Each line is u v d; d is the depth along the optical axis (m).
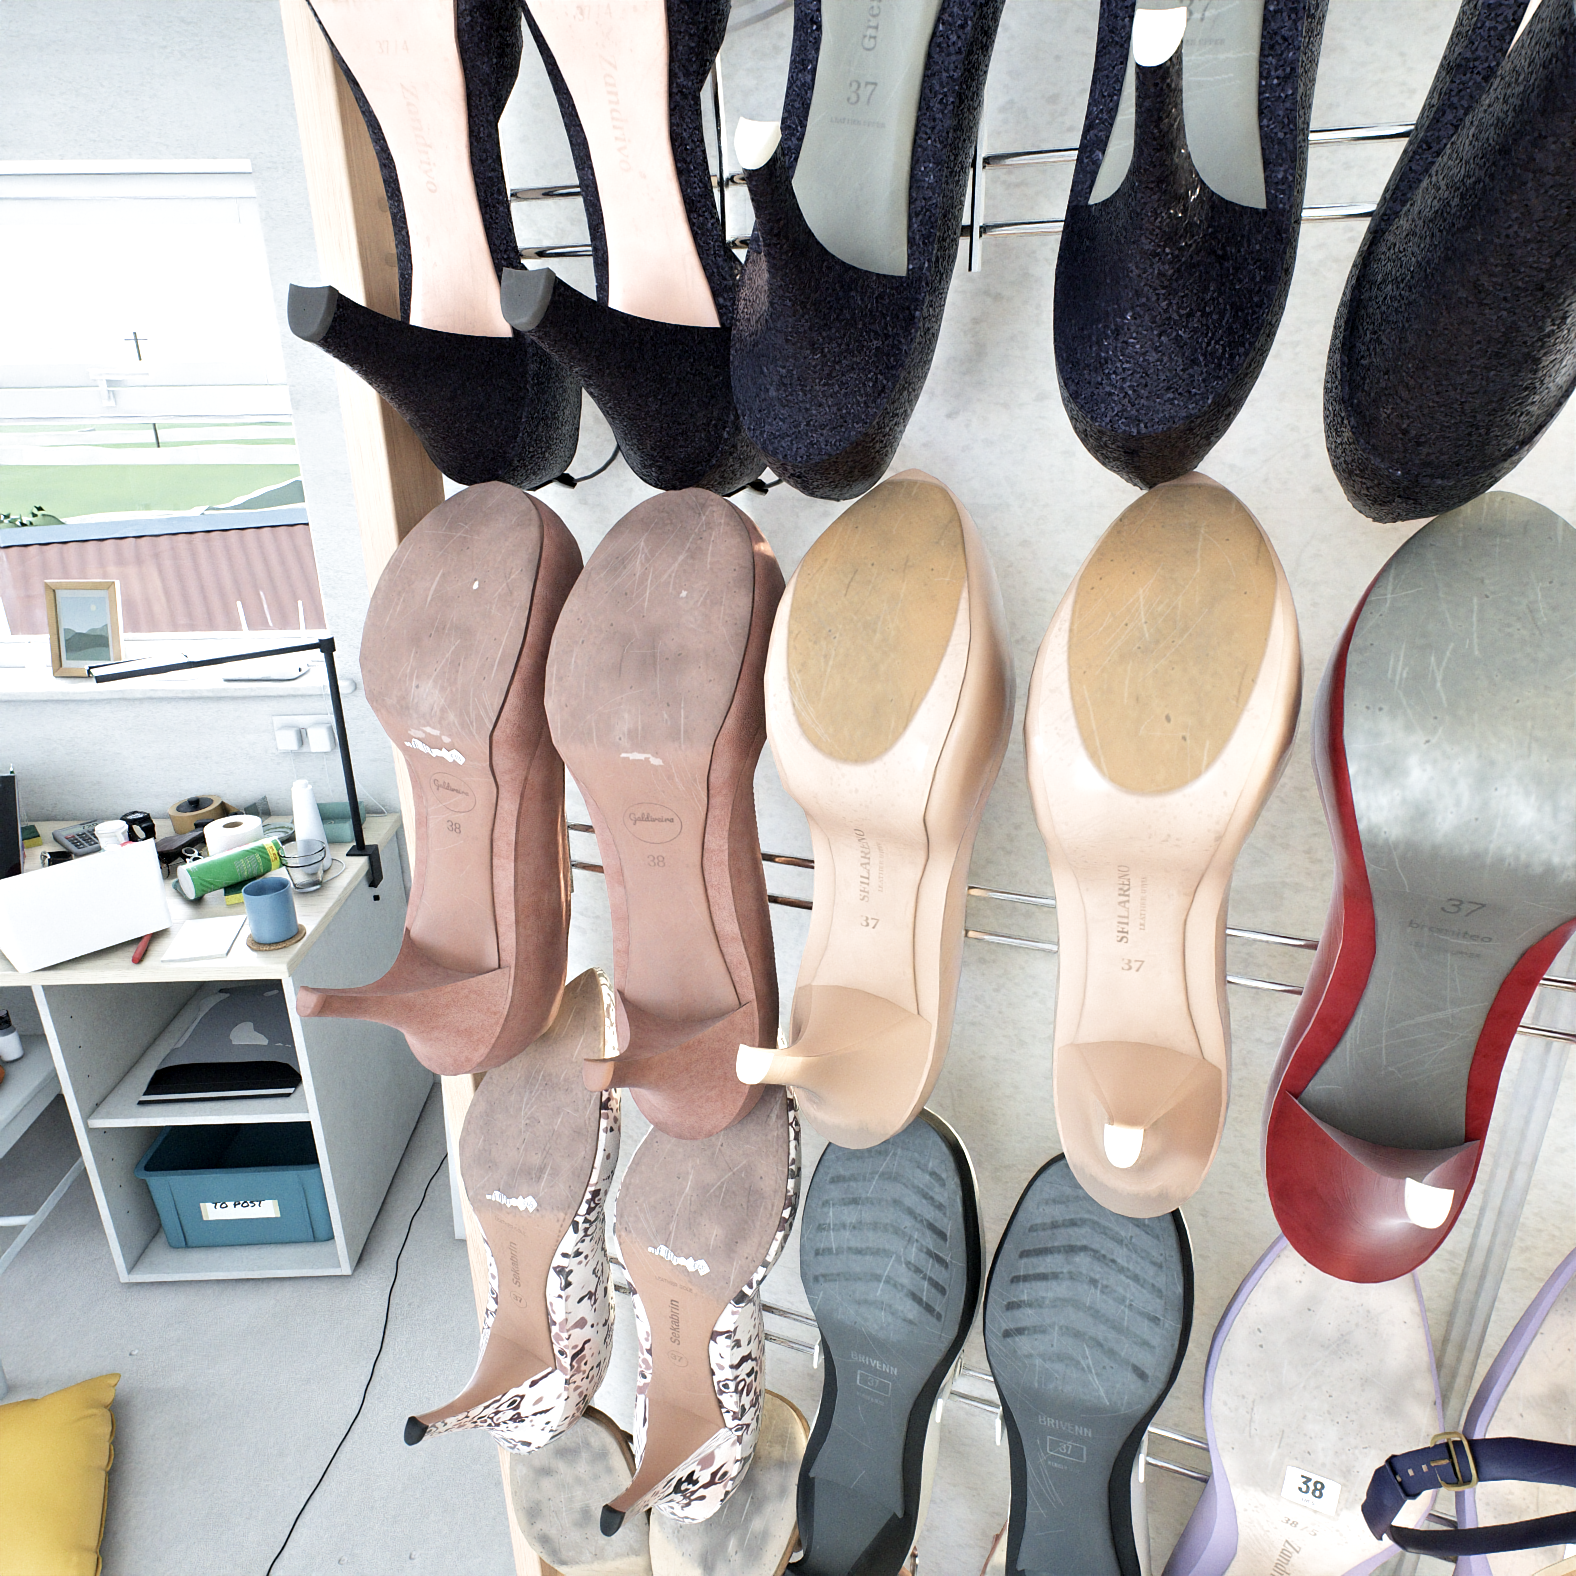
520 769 0.428
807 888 0.574
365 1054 2.322
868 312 0.315
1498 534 0.313
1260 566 0.315
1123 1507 0.455
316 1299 2.184
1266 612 0.308
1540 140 0.196
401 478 0.455
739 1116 0.448
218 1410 1.956
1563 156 0.196
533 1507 0.628
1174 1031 0.372
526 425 0.428
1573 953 0.449
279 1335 2.105
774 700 0.351
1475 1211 0.506
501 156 0.381
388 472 0.448
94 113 2.044
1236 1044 0.516
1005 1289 0.448
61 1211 2.418
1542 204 0.205
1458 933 0.317
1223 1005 0.374
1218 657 0.309
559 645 0.398
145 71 2.023
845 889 0.396
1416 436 0.269
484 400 0.412
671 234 0.369
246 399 2.386
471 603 0.418
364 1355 2.060
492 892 0.459
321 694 2.429
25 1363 2.052
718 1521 0.588
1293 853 0.476
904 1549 0.509
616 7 0.329
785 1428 0.598
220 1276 2.206
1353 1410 0.407
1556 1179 0.480
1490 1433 0.391
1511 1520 0.386
